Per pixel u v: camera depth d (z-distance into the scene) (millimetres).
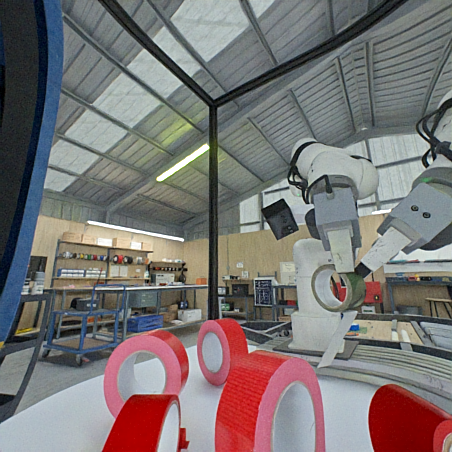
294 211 421
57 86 1488
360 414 395
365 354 560
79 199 6038
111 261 6254
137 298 6139
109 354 3386
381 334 2137
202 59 3617
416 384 471
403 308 4465
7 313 1162
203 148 4919
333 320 601
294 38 3747
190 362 661
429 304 4722
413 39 3934
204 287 5156
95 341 3454
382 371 492
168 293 7687
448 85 4647
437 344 1740
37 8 1714
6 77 1326
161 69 3682
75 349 3044
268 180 7396
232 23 3337
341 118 5725
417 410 249
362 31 819
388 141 5901
